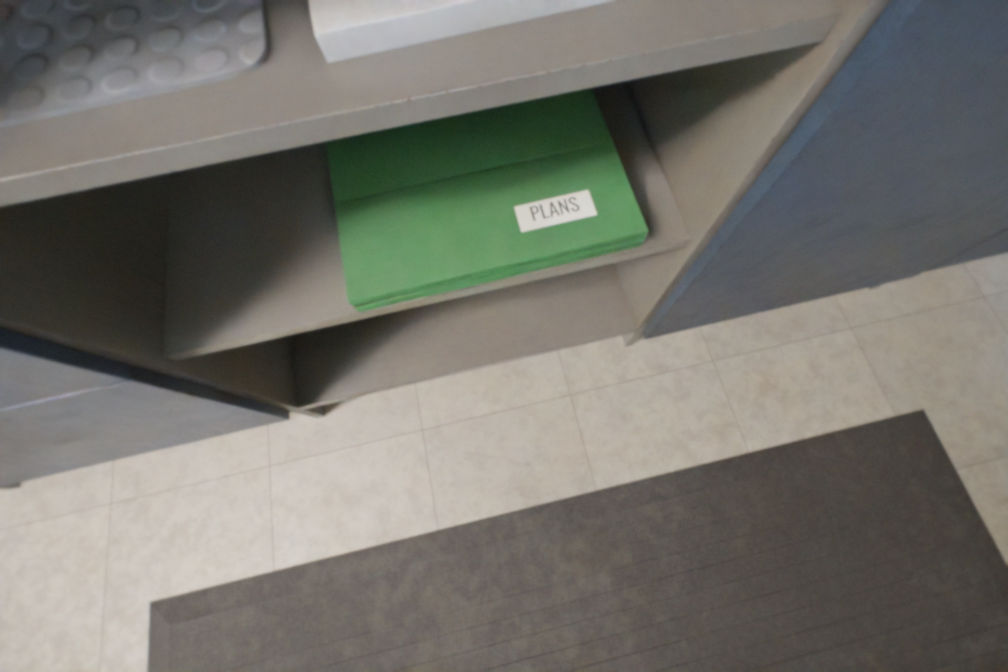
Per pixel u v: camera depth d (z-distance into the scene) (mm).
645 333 781
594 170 506
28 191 248
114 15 272
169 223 534
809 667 694
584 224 483
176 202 544
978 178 461
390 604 737
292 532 788
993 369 851
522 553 756
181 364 505
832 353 869
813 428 824
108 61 260
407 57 259
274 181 551
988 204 542
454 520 788
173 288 505
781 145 355
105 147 243
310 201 539
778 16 262
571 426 836
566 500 792
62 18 273
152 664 724
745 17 263
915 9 235
